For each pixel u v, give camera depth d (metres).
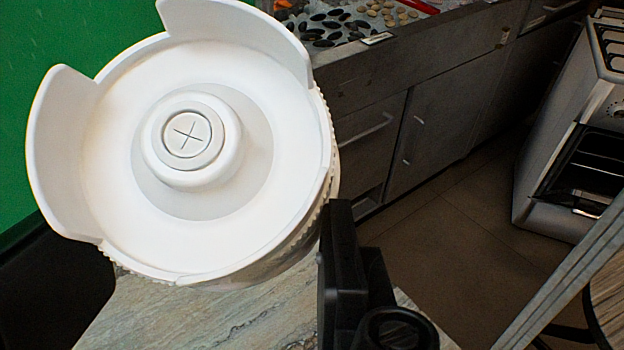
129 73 0.093
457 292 1.490
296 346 0.511
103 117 0.091
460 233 1.701
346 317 0.065
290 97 0.092
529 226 1.688
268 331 0.524
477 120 1.720
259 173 0.087
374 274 0.082
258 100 0.092
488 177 1.973
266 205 0.087
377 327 0.062
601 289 0.619
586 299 0.618
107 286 0.104
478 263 1.591
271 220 0.087
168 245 0.085
